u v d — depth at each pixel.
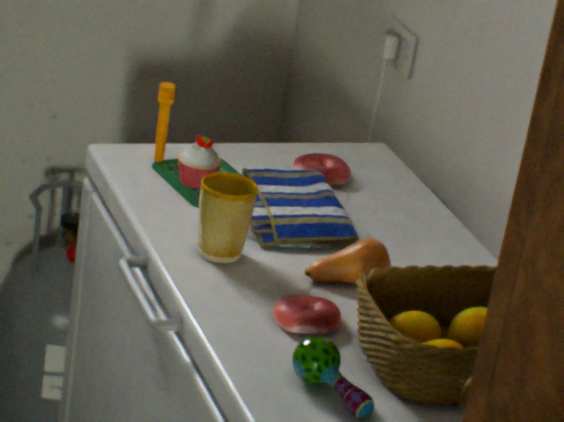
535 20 2.442
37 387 3.164
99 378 2.565
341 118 3.127
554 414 0.651
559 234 0.645
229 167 2.601
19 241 3.343
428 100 2.780
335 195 2.473
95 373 2.588
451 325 2.144
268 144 2.718
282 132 3.417
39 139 3.257
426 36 2.782
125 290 2.417
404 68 2.847
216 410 2.056
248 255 2.330
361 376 2.064
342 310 2.219
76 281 2.691
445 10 2.715
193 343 2.121
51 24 3.157
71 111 3.254
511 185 2.519
